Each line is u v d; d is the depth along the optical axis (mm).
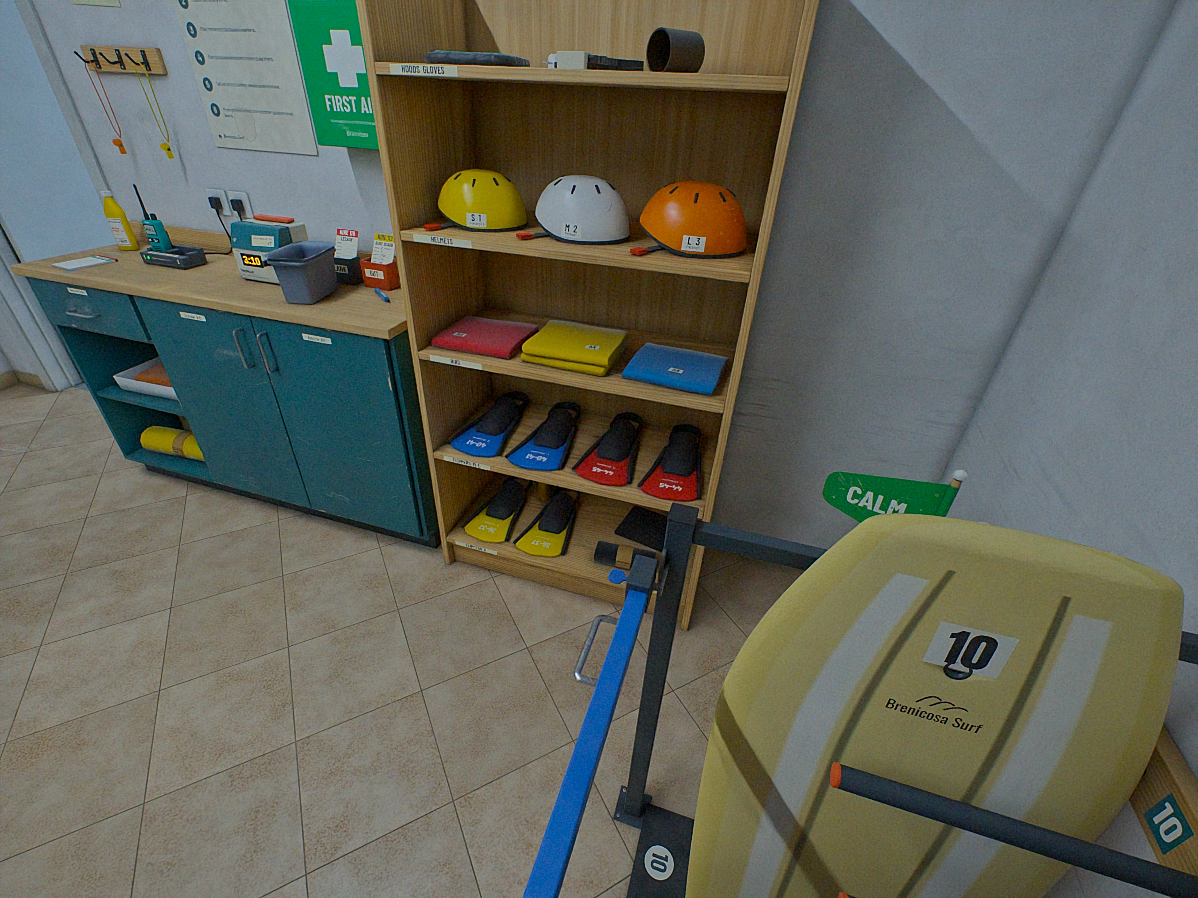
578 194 1258
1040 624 629
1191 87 958
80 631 1689
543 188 1587
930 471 1686
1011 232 1313
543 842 516
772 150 1366
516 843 1259
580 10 1337
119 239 2016
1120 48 1102
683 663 1678
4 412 2741
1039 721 686
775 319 1590
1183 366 848
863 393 1624
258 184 1886
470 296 1733
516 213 1377
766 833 925
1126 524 896
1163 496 834
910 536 629
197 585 1860
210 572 1911
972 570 624
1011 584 618
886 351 1542
